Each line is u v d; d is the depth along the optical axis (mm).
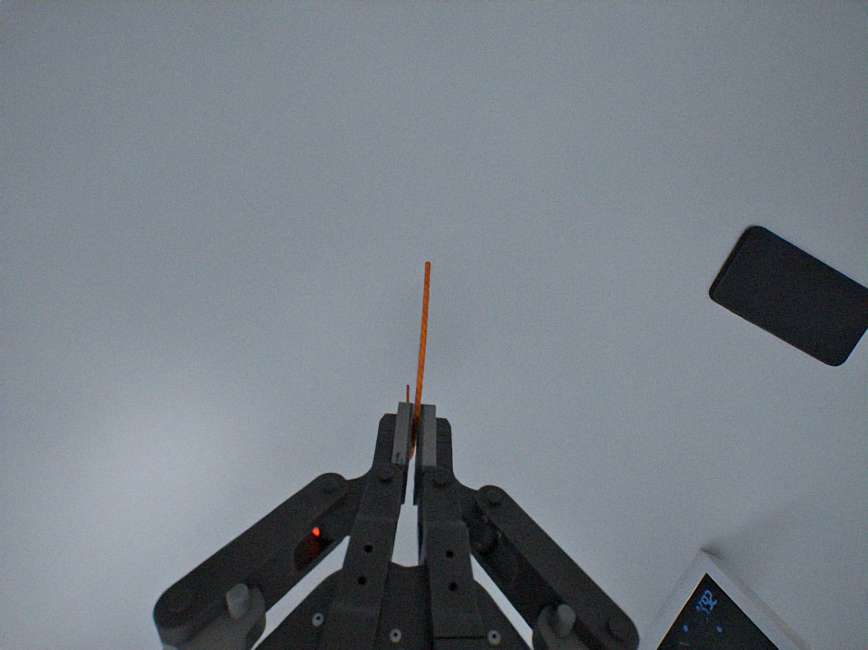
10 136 350
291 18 351
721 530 446
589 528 436
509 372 407
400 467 161
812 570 460
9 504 393
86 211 362
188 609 110
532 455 420
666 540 443
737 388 424
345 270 383
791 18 377
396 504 143
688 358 416
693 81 379
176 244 370
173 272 373
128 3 342
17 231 361
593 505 432
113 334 378
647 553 444
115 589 411
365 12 354
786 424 433
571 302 401
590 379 413
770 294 403
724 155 390
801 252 399
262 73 356
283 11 350
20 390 379
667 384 419
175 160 361
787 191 399
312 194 372
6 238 361
